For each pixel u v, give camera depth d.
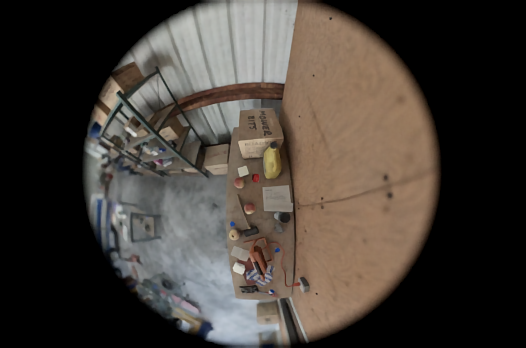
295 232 0.660
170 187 1.616
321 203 0.379
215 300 0.687
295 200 0.724
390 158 0.085
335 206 0.281
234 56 0.519
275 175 0.718
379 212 0.103
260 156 0.841
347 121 0.203
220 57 0.487
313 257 0.340
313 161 0.460
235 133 0.970
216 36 0.259
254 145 0.683
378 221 0.099
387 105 0.061
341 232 0.219
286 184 0.788
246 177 0.803
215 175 1.759
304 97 0.440
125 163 0.844
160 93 0.584
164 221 1.310
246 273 0.497
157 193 1.527
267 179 0.801
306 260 0.397
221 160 1.408
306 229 0.490
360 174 0.179
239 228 0.655
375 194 0.124
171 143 0.836
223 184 1.703
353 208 0.193
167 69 0.366
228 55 0.485
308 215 0.492
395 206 0.065
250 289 0.407
